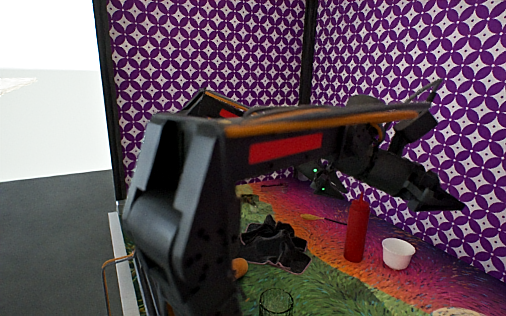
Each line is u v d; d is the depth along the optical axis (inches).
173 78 45.04
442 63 34.52
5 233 97.62
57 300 70.72
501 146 30.44
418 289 30.20
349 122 8.17
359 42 44.50
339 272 32.40
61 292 73.22
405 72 38.65
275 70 52.65
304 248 36.23
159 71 43.86
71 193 129.00
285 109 9.40
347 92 47.70
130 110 43.50
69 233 98.68
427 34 35.63
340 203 49.28
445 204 17.48
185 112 28.35
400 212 41.74
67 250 89.70
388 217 43.60
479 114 31.83
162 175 10.67
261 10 48.46
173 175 10.25
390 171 17.00
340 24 47.33
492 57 30.23
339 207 47.82
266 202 48.86
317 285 30.35
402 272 32.70
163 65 43.88
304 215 44.44
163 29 42.56
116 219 42.38
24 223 103.99
